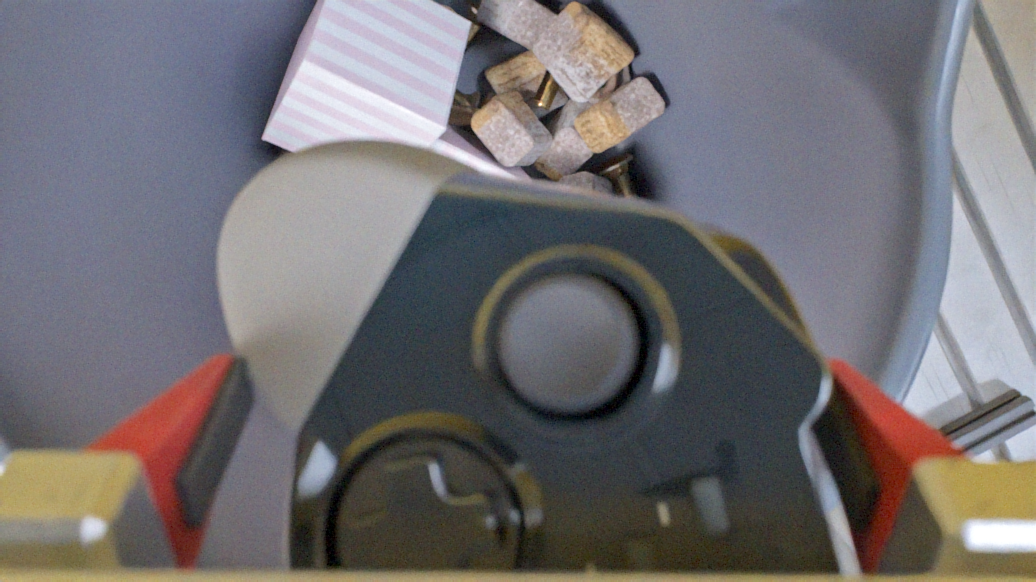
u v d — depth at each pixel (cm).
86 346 30.1
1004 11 49.8
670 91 42.9
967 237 53.2
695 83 39.5
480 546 10.6
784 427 10.5
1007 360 55.4
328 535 11.1
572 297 9.9
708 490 10.3
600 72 42.2
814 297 30.4
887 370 25.9
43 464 8.9
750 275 11.2
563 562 10.7
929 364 55.3
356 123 38.2
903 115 24.7
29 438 26.4
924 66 23.9
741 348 10.7
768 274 11.2
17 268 27.4
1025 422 54.4
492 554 10.7
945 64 23.4
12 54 25.3
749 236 36.3
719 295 10.8
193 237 38.8
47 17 26.0
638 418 10.6
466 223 11.4
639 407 10.5
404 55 38.0
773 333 10.6
